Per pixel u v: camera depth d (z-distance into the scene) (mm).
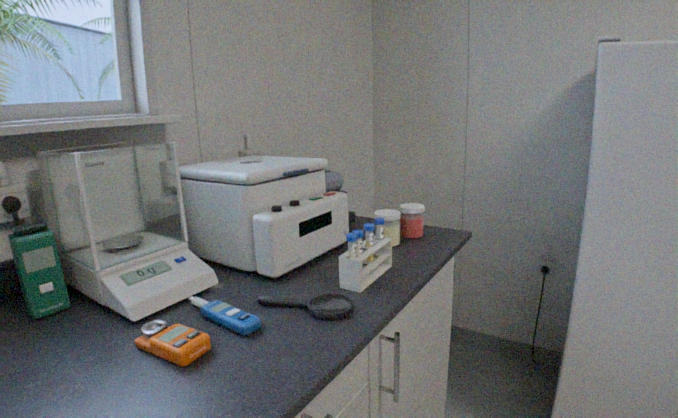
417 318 967
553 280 1753
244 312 666
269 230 802
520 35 1612
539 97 1627
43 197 828
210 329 653
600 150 1026
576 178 1613
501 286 1897
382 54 1981
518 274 1838
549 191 1686
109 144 860
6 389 475
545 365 1845
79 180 652
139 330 649
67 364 545
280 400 483
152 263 781
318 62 1637
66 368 536
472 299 1996
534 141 1677
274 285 820
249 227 846
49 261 680
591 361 1147
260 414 458
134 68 1026
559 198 1668
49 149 828
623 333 1080
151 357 572
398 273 863
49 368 532
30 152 794
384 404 849
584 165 1585
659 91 915
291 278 853
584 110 1540
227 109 1259
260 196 843
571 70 1534
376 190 2173
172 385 509
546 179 1683
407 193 2072
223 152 1264
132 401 475
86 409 454
